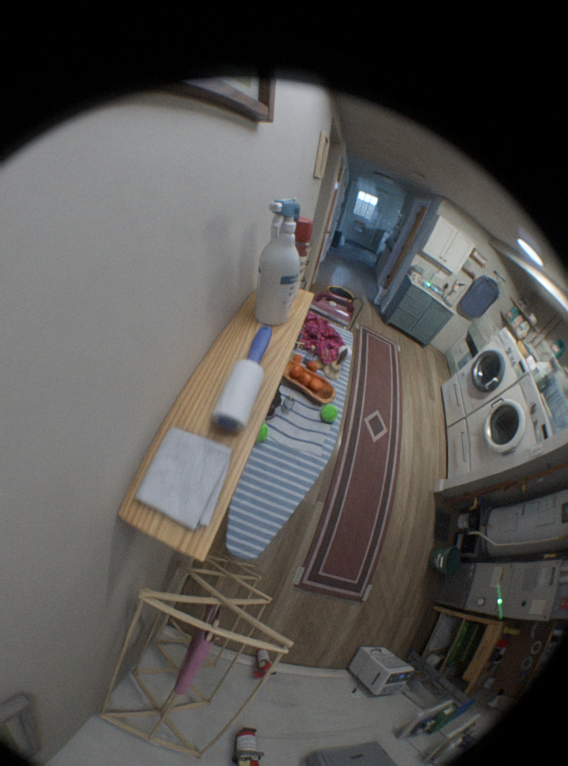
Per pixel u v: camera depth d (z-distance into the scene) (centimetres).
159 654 85.3
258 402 34.3
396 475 160.1
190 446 30.6
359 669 92.6
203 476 29.3
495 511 95.9
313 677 95.4
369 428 173.7
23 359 8.6
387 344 213.7
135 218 9.4
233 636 38.0
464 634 62.7
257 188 18.4
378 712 43.4
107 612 31.7
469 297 113.6
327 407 72.6
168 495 28.4
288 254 25.0
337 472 160.6
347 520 148.6
